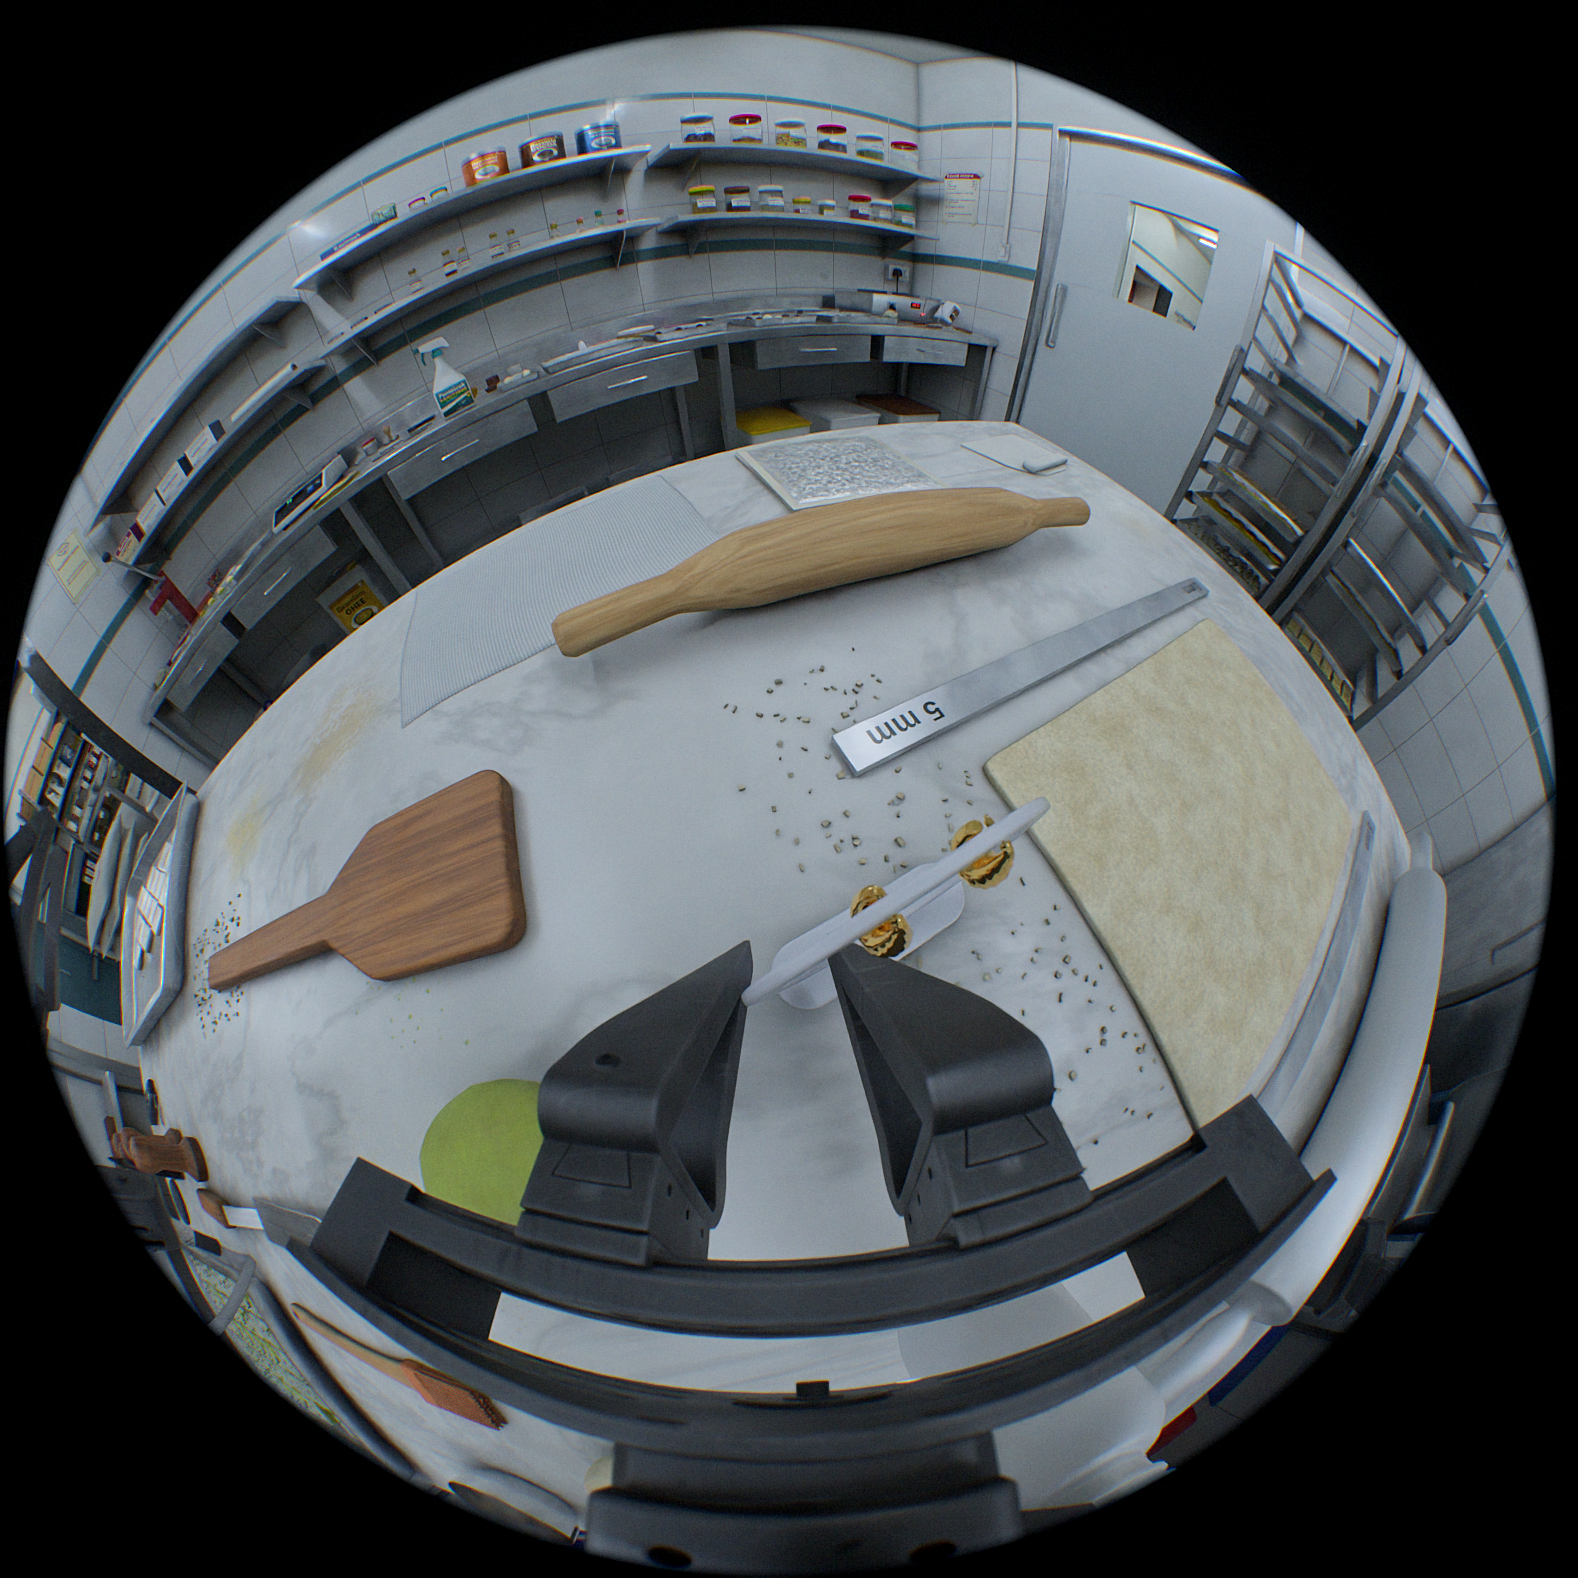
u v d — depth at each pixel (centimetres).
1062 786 16.8
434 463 78.5
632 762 18.6
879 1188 11.2
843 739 18.1
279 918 14.1
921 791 17.5
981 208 54.3
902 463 30.1
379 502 106.0
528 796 18.1
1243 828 15.3
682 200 56.5
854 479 28.4
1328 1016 10.3
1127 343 69.7
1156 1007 12.5
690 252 80.0
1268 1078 10.1
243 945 13.1
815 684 20.0
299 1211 7.3
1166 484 98.5
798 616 22.1
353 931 14.0
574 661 21.5
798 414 153.9
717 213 58.2
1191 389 62.8
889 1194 7.0
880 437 34.4
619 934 15.5
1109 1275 7.7
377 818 18.0
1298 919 12.8
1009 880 15.8
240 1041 11.4
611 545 26.3
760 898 15.9
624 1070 5.6
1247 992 11.9
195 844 17.8
